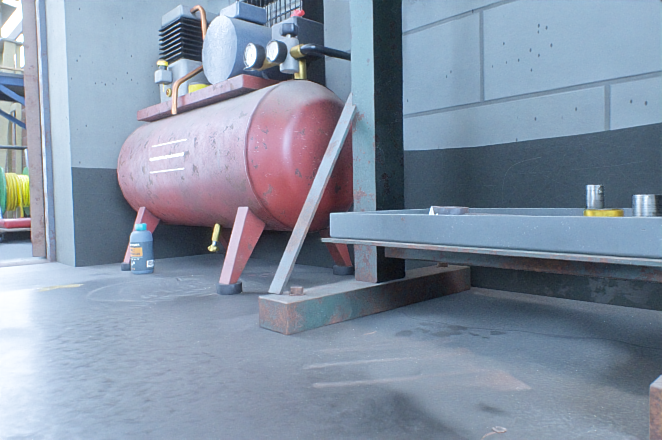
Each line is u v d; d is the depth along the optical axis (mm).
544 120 988
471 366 598
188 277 1341
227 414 478
